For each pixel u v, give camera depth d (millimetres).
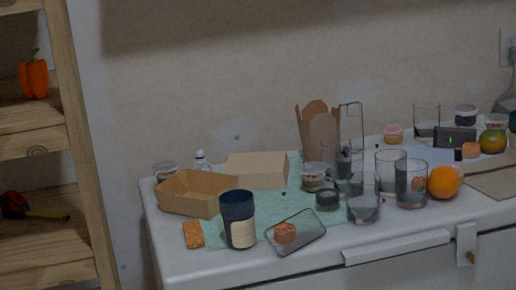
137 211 2347
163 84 2227
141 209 2348
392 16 2320
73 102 1706
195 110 2278
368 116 2419
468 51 2423
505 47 2444
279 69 2295
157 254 1772
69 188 2212
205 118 2294
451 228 1783
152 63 2198
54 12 1627
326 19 2274
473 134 2117
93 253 1847
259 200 1973
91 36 2129
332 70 2336
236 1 2192
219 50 2231
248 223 1720
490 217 1801
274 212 1900
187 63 2222
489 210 1798
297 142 2393
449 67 2427
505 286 1894
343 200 1927
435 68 2416
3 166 2198
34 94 1867
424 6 2333
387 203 1885
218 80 2262
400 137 2223
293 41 2275
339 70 2341
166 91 2237
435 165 2064
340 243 1731
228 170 2053
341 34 2302
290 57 2290
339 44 2312
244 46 2245
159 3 2142
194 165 2130
